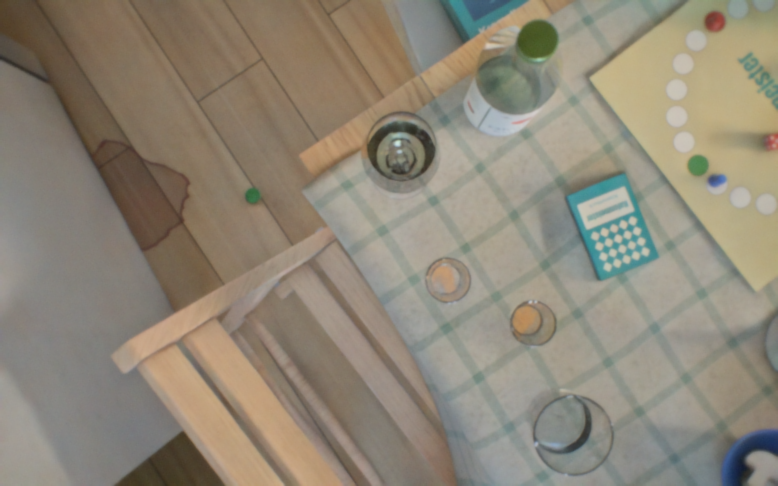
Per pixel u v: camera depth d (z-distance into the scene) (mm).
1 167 1229
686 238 956
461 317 955
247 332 1706
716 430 952
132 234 1695
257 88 1715
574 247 957
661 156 954
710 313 954
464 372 951
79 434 1027
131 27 1719
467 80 960
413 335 953
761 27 956
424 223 958
